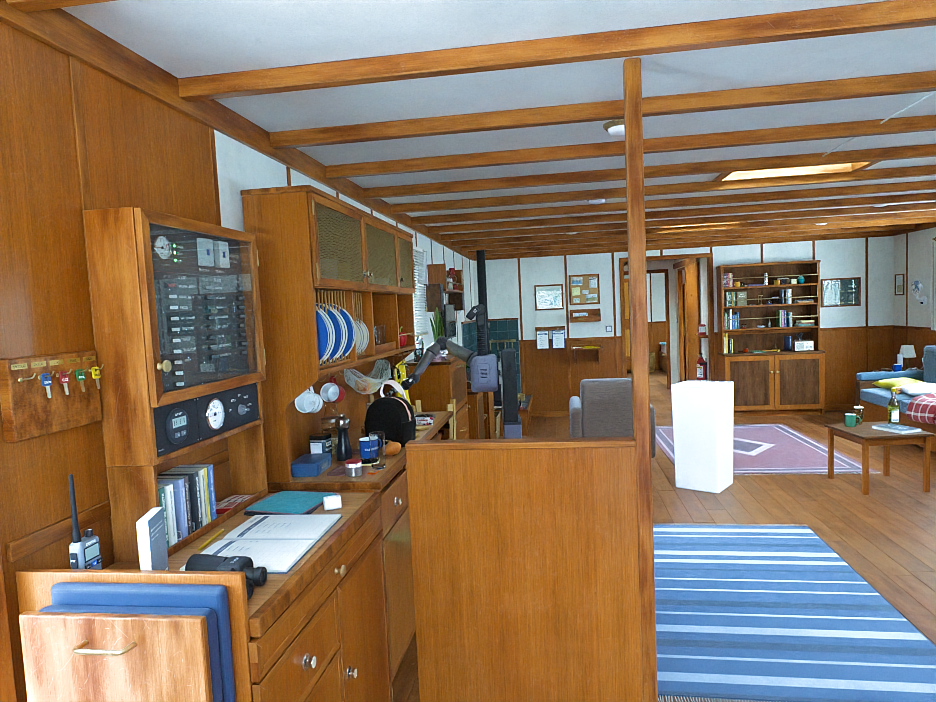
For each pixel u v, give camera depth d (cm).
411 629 275.0
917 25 168.2
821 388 774.3
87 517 153.2
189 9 153.2
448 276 638.6
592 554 211.0
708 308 825.3
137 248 154.2
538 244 732.7
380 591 209.9
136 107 178.4
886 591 315.5
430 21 165.6
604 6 161.8
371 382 317.4
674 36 174.0
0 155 134.1
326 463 256.7
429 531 218.5
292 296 233.9
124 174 172.4
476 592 217.8
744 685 244.0
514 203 427.8
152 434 157.7
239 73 192.3
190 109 201.4
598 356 832.7
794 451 604.2
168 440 165.2
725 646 272.0
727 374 788.7
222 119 220.6
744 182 406.1
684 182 410.0
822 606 302.7
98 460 158.9
